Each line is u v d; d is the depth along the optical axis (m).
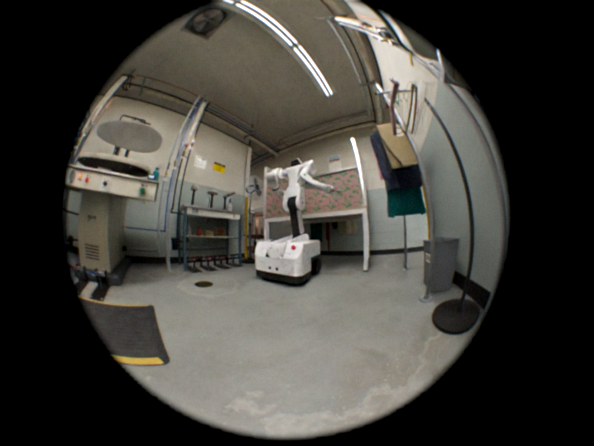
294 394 0.134
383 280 0.917
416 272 0.841
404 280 0.780
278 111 2.640
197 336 0.337
